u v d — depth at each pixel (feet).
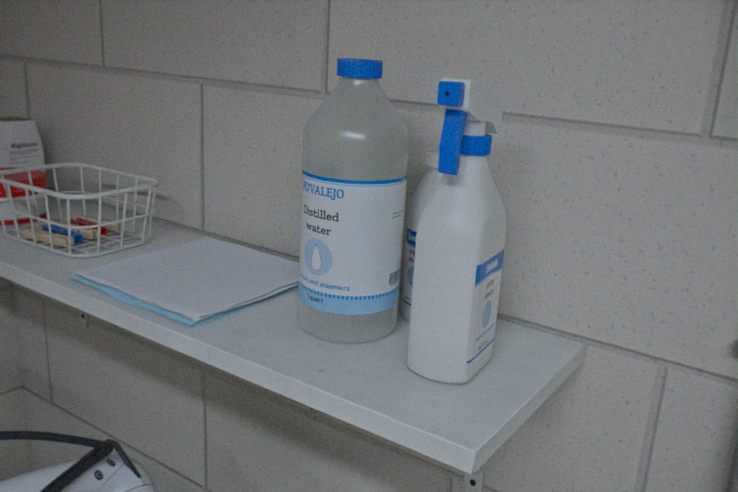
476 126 1.795
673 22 1.902
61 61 3.477
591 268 2.165
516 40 2.157
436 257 1.806
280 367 1.931
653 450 2.168
